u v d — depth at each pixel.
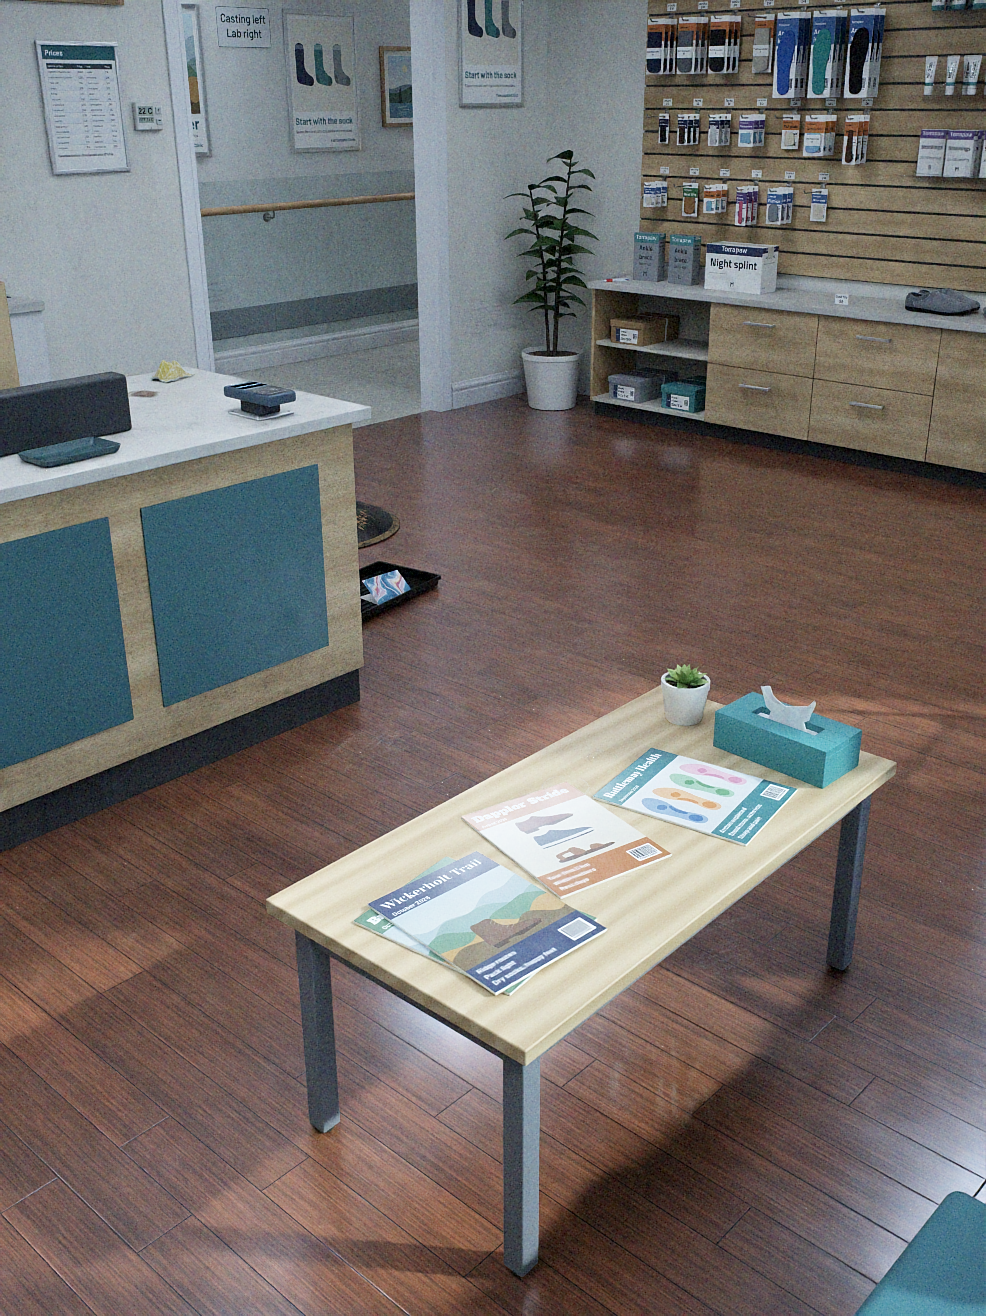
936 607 4.153
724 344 5.939
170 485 2.899
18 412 2.784
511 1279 1.818
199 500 2.959
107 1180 1.987
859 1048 2.250
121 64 4.976
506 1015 1.671
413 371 7.680
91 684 2.877
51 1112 2.120
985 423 5.230
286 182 7.598
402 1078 2.187
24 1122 2.100
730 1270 1.831
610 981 1.733
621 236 6.628
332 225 7.923
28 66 4.722
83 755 2.918
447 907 1.874
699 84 6.081
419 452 5.963
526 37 6.477
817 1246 1.868
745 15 5.816
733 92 5.962
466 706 3.503
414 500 5.266
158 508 2.884
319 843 2.869
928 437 5.409
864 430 5.594
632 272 6.647
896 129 5.510
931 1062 2.218
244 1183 1.980
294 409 3.195
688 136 6.098
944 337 5.240
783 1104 2.127
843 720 3.415
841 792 2.195
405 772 3.166
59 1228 1.905
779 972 2.444
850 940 2.422
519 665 3.751
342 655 3.431
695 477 5.556
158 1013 2.344
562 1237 1.884
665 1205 1.937
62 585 2.760
